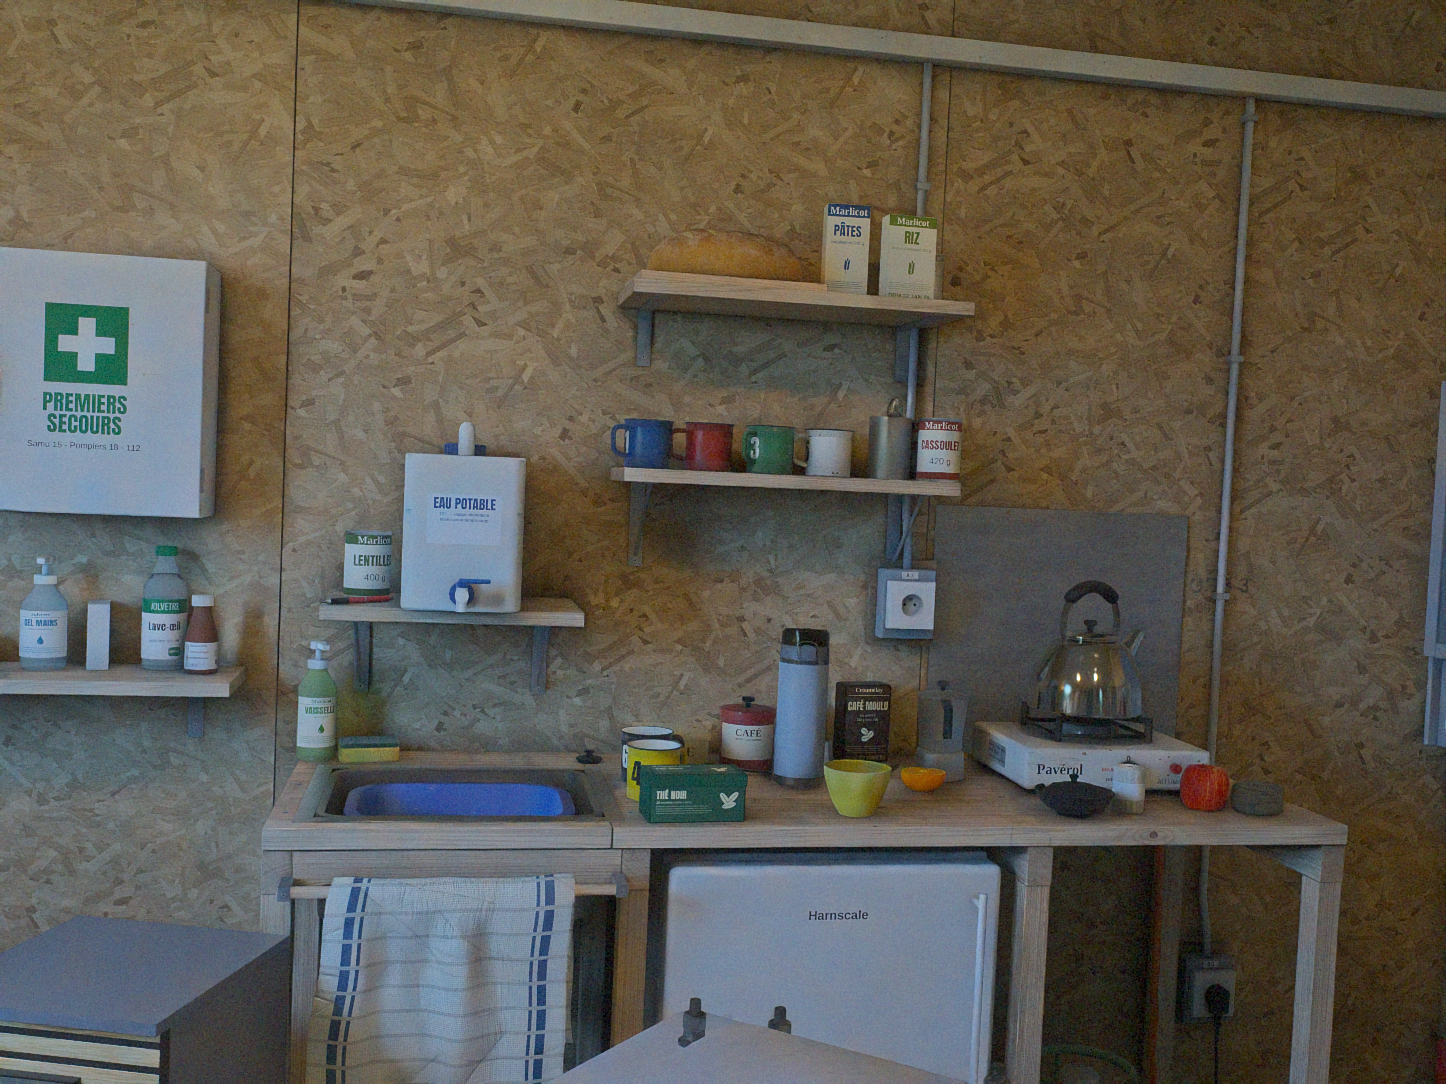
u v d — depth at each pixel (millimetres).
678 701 2558
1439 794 2867
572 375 2491
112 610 2366
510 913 1901
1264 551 2764
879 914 2090
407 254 2427
